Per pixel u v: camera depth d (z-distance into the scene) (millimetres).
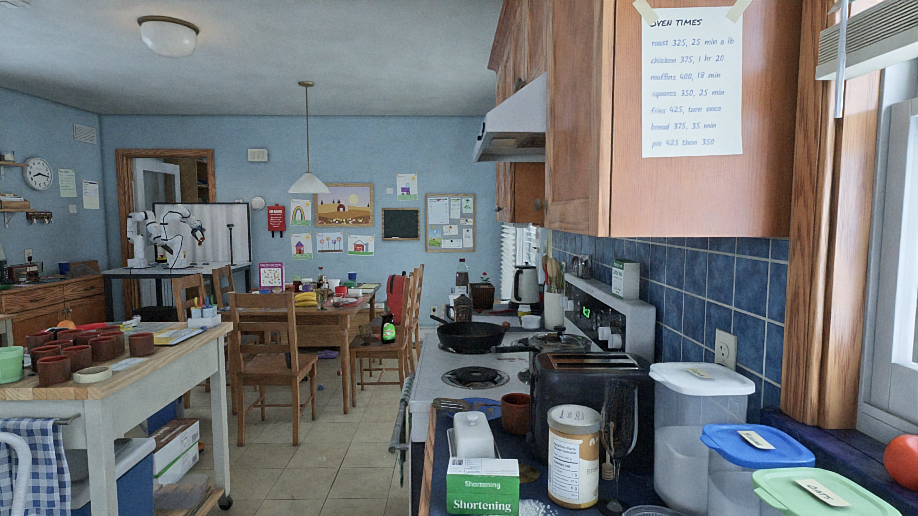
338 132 5244
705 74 794
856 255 728
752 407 915
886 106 704
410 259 5379
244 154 5241
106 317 4384
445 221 5341
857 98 708
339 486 2595
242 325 2969
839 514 545
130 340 1792
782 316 831
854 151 715
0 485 1466
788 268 804
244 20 2654
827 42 674
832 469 674
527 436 1020
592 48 841
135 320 2224
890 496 585
